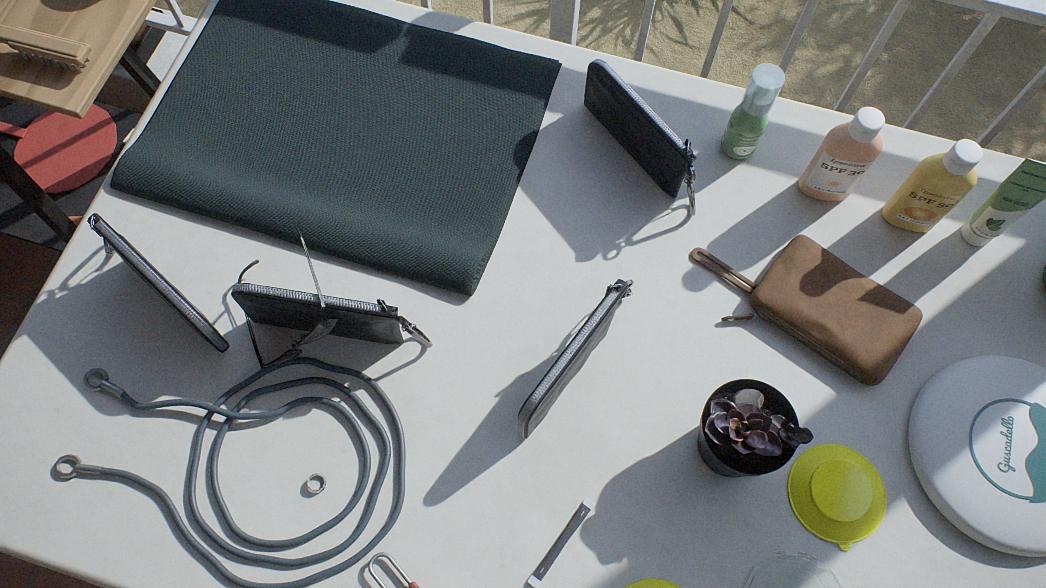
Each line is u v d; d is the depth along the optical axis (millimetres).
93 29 1085
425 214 1061
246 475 938
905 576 901
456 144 1101
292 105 1124
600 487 936
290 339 1001
